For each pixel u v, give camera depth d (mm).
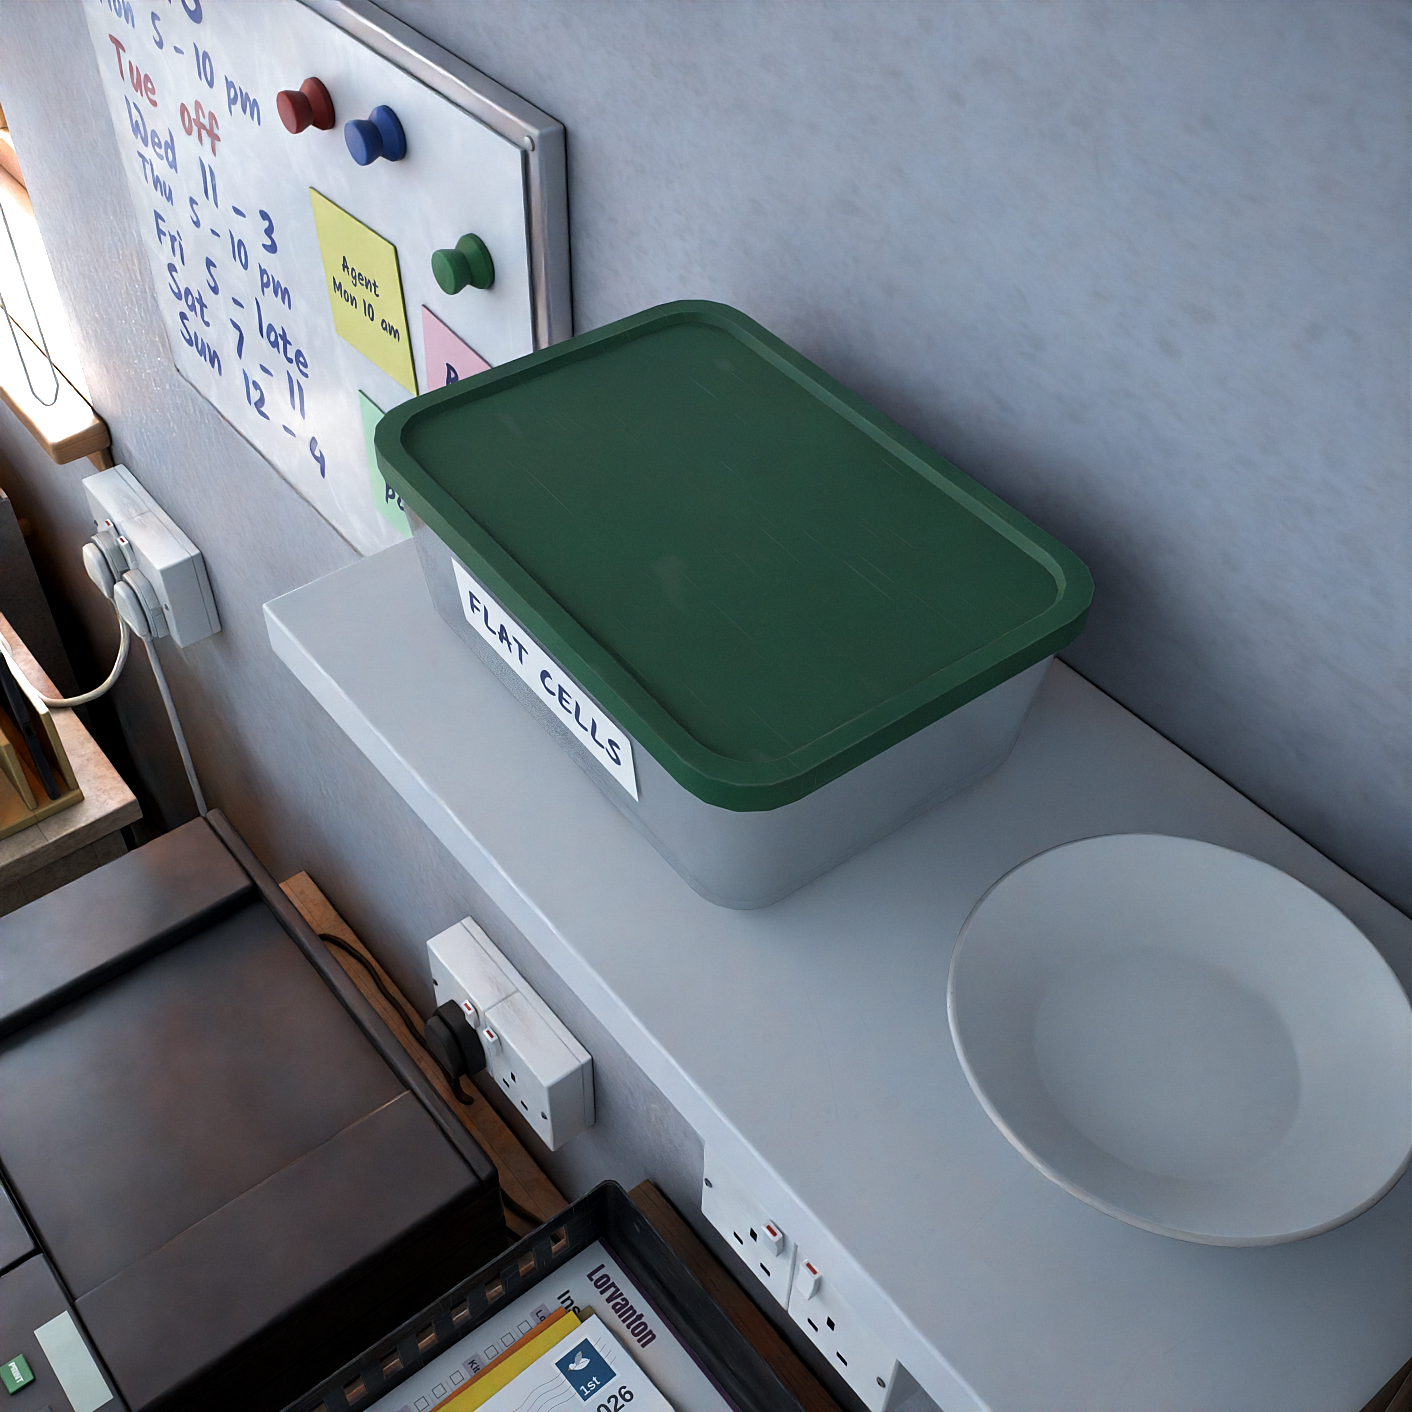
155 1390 973
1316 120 332
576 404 451
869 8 419
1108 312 400
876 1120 364
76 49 941
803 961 395
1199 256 371
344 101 658
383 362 745
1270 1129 356
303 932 1216
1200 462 399
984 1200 351
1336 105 327
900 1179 354
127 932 1212
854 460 436
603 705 376
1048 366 425
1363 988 369
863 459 436
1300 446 372
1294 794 424
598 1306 965
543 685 418
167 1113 1127
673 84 500
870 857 419
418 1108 1113
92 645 1843
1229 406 383
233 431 1033
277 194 759
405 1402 922
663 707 366
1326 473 370
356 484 853
